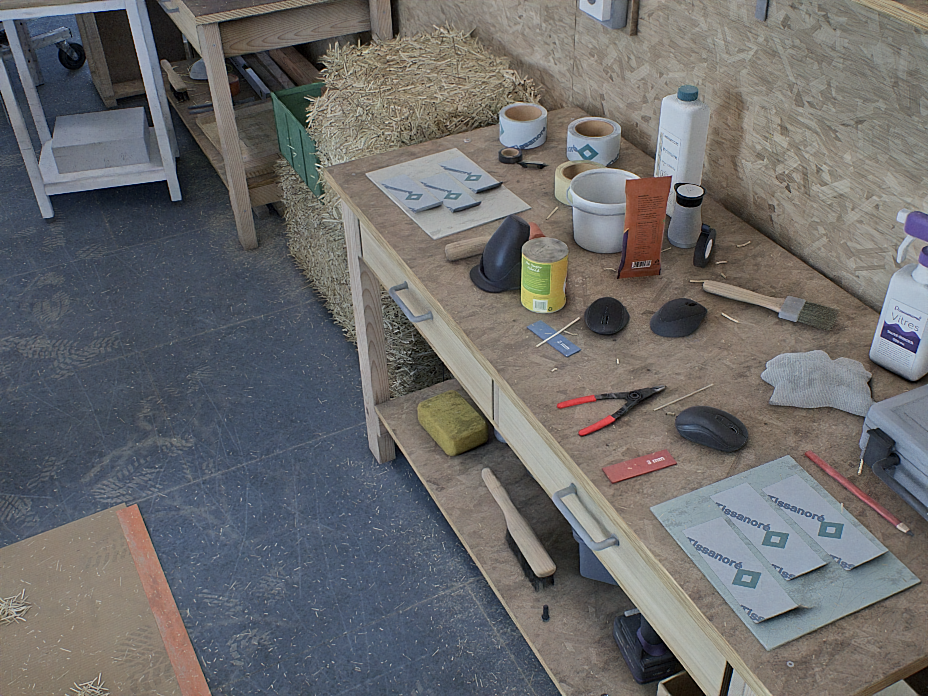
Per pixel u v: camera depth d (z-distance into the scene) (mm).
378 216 1922
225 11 2854
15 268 3285
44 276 3243
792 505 1300
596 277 1737
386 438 2477
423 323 1866
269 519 2381
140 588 2226
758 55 1731
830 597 1184
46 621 2163
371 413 2437
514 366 1548
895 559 1227
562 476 1486
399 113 2214
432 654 2072
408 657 2068
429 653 2074
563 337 1599
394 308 2481
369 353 2300
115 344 2945
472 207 1932
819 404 1450
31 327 3023
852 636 1146
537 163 2047
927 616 1165
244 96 3846
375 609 2166
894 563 1222
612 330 1588
